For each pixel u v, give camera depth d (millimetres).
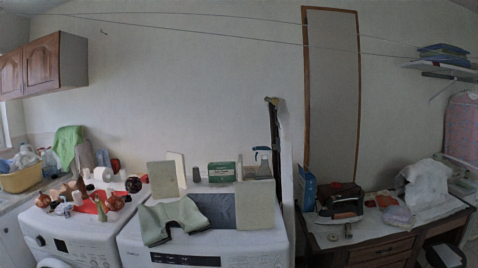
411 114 1421
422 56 1273
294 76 1367
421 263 1336
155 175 1003
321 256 1127
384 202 1181
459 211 937
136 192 1048
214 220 847
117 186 1146
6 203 807
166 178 1022
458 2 1175
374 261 957
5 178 892
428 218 957
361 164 1492
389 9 1263
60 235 629
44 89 1037
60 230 648
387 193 1354
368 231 975
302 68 1356
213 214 895
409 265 983
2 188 948
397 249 949
